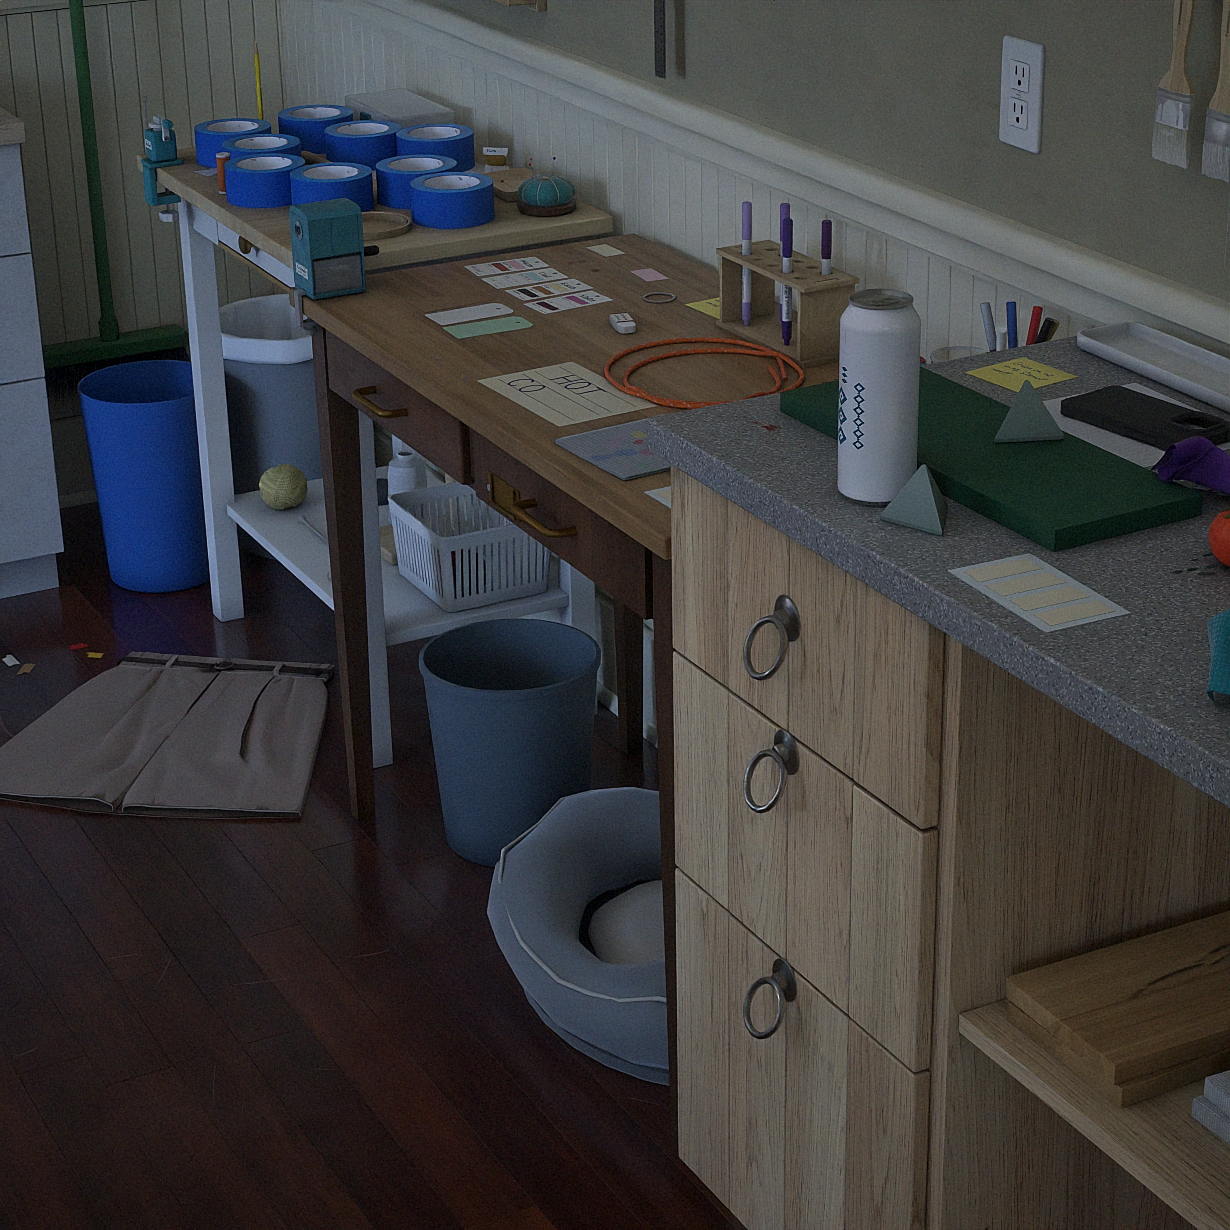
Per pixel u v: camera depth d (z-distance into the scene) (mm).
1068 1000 2184
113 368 4419
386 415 3132
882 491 2199
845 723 2253
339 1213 2819
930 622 2059
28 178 4560
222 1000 3218
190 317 4098
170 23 4583
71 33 4508
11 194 4096
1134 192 2640
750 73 3263
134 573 4380
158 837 3608
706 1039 2632
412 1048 3112
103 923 3395
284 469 4157
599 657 3472
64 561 4535
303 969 3281
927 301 3016
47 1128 2976
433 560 3782
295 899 3443
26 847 3588
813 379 2993
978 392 2475
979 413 2362
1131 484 2192
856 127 3073
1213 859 2323
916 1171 2312
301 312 3337
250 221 3635
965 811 2164
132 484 4301
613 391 2966
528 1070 3065
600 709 3954
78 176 4600
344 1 4361
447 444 3049
